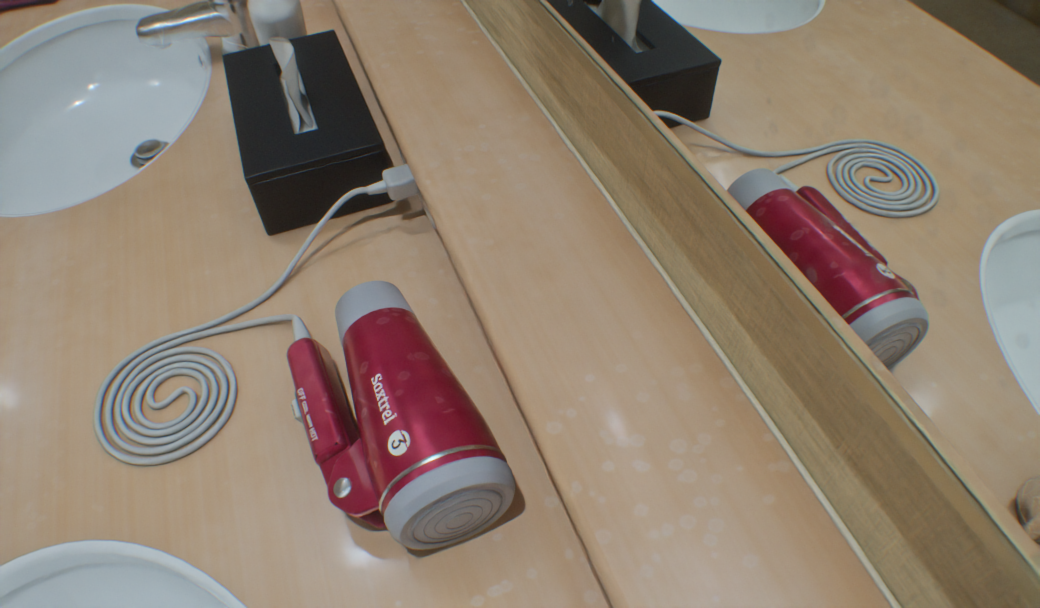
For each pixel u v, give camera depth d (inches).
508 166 22.17
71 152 38.67
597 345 17.51
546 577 17.84
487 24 27.49
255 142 25.45
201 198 27.98
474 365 22.26
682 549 14.08
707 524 14.40
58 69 40.59
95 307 24.31
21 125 38.75
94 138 39.49
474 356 22.49
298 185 25.17
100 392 21.66
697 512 14.58
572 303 18.42
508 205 20.97
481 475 16.43
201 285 24.85
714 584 13.58
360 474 17.90
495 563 18.12
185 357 22.50
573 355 17.34
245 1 33.29
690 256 17.38
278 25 30.59
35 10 40.33
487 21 27.37
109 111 41.07
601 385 16.74
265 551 18.44
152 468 20.12
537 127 23.47
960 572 11.19
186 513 19.18
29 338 23.45
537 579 17.81
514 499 19.28
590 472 15.27
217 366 22.26
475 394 21.56
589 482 15.12
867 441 12.74
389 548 18.45
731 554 13.96
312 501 19.37
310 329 23.39
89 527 18.91
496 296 18.65
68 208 27.91
